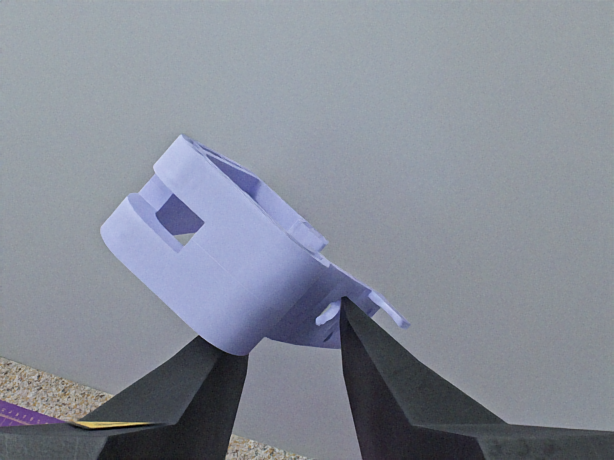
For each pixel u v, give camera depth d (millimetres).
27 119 215
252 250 82
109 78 182
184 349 91
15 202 270
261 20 145
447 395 77
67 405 458
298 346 276
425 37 133
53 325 387
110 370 416
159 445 62
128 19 161
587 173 145
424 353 240
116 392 455
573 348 201
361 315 110
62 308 355
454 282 197
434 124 151
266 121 172
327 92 155
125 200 88
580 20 117
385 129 158
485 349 222
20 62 191
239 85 165
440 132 152
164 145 197
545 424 250
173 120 186
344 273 114
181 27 156
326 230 201
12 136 228
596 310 182
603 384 211
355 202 185
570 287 179
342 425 334
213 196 82
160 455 63
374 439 89
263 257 82
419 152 160
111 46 171
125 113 192
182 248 83
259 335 89
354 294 128
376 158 167
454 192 166
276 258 82
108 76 181
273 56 153
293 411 345
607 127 133
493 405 253
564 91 130
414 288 208
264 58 154
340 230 198
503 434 52
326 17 138
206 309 83
